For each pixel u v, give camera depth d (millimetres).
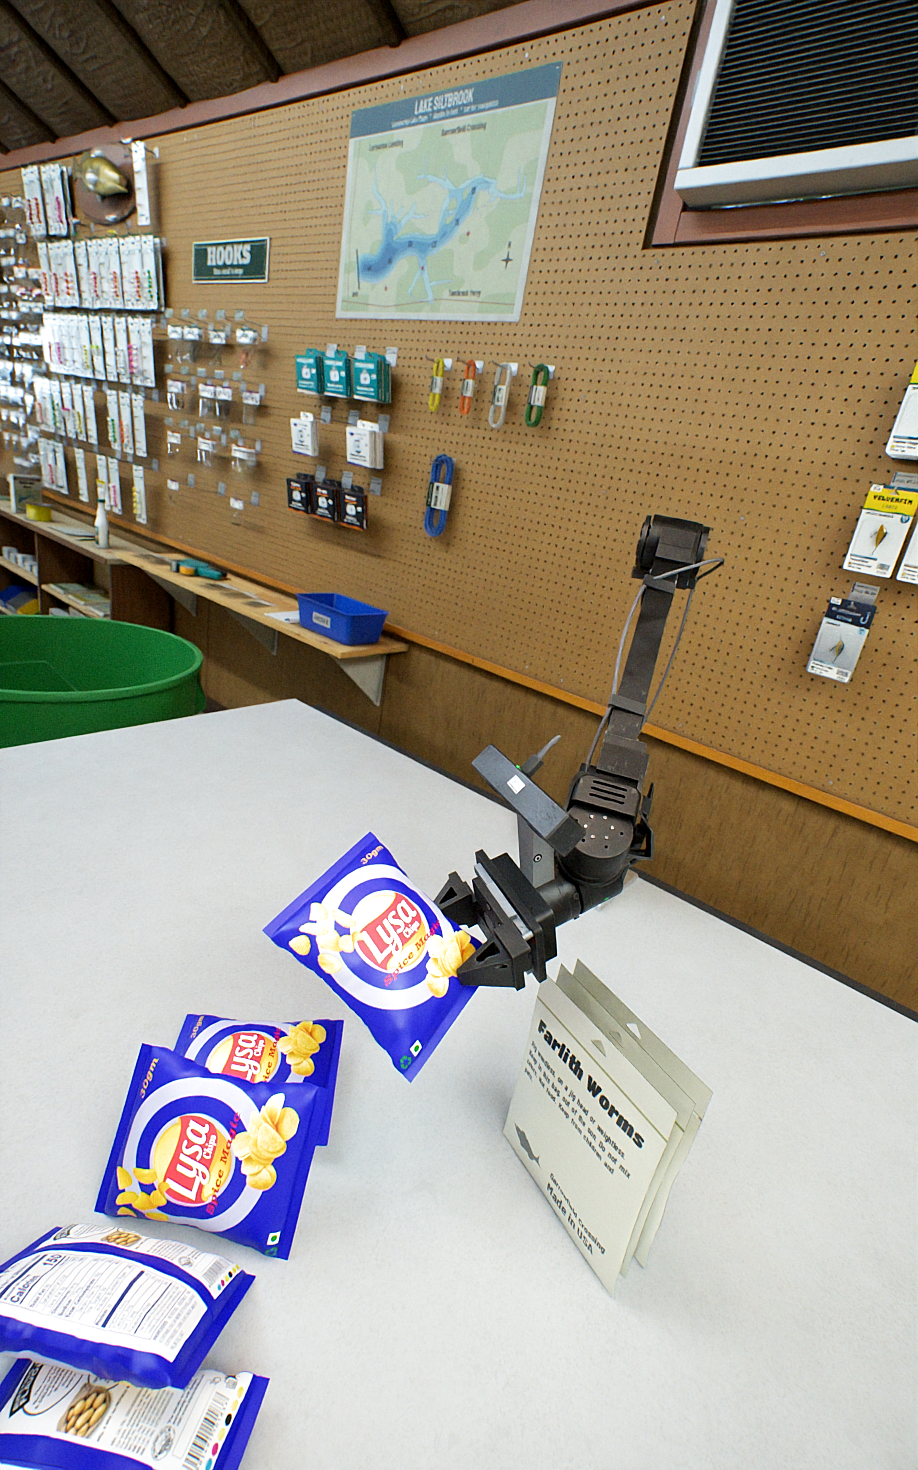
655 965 932
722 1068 777
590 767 656
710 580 1633
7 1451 382
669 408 1627
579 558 1849
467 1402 462
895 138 1232
